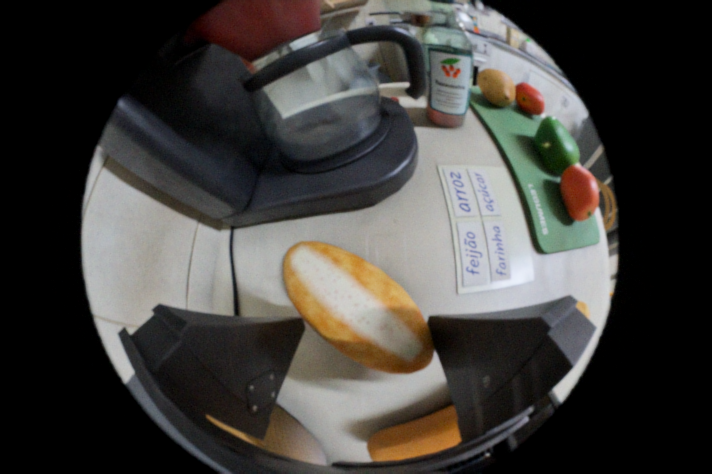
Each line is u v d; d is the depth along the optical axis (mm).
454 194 133
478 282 105
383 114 138
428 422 59
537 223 90
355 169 128
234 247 196
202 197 115
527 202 99
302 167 142
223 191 121
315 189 134
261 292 161
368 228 149
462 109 123
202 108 74
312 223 168
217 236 222
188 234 167
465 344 50
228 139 114
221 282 187
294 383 120
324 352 125
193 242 176
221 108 95
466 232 120
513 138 118
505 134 123
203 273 188
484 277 105
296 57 53
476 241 115
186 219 164
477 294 104
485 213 118
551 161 78
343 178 129
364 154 128
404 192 150
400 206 147
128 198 63
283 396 116
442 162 147
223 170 115
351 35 54
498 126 129
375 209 153
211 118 88
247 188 147
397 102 147
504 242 106
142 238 89
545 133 69
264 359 54
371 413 92
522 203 108
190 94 55
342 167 133
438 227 131
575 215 55
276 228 180
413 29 303
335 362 120
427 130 165
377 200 139
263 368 51
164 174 71
